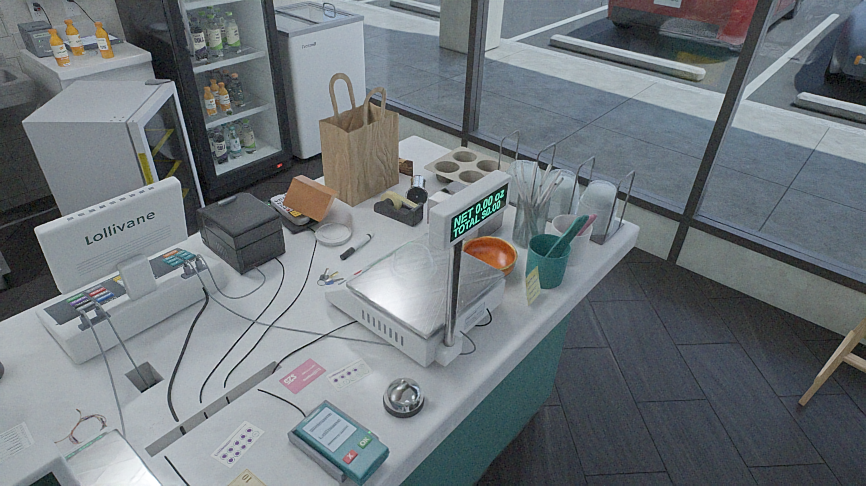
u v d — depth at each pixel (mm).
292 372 1178
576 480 1946
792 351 2489
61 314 1226
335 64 3632
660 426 2141
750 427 2150
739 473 1988
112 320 1184
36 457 545
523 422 1990
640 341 2511
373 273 1285
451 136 3680
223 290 1386
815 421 2182
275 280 1423
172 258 1403
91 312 1213
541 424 2132
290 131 3708
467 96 3438
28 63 2793
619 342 2502
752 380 2344
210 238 1472
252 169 3427
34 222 3130
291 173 3683
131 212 1138
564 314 1436
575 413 2178
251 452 1022
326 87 3653
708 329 2588
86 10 2972
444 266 1314
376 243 1569
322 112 3714
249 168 3406
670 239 2953
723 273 2839
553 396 2243
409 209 1676
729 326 2609
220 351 1221
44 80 2737
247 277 1430
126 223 1146
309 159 3856
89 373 1160
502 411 1740
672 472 1983
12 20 2748
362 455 977
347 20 3560
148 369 1204
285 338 1258
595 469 1983
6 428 1047
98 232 1107
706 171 2668
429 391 1148
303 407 1106
